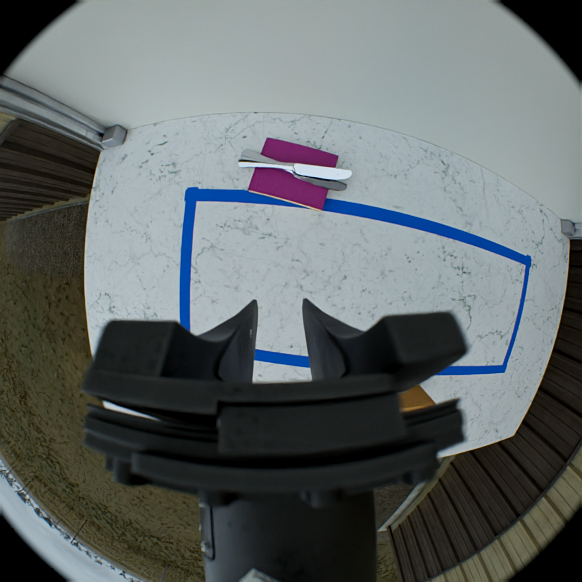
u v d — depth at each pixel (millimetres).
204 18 96
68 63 76
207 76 202
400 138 300
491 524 454
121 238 351
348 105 258
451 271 333
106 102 201
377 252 336
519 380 362
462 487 898
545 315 330
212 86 227
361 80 194
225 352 70
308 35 130
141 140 317
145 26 83
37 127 189
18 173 352
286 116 305
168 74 182
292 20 109
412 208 321
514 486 490
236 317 108
